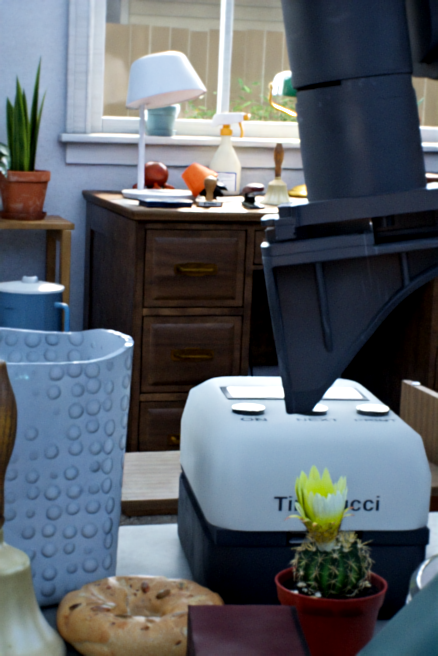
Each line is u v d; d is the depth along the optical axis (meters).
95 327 3.841
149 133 3.956
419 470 0.822
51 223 3.665
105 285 3.719
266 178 4.071
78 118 3.885
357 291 0.685
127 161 3.944
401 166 0.687
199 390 0.930
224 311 3.471
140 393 3.458
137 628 0.745
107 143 3.921
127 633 0.742
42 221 3.716
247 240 3.456
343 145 0.684
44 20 3.832
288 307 0.688
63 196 3.927
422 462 0.826
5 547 0.750
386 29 0.681
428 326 3.639
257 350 4.096
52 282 3.879
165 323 3.439
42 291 3.479
